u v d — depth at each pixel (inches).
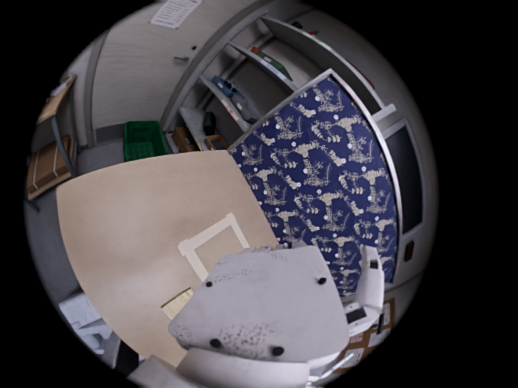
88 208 8.04
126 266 9.13
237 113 27.18
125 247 9.90
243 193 25.82
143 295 8.83
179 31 11.04
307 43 10.39
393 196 9.18
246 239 21.56
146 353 4.29
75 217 6.47
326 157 16.58
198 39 16.31
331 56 8.75
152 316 8.08
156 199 14.42
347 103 10.75
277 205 25.05
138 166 14.01
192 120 38.83
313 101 14.43
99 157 29.23
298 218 22.83
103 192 9.88
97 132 24.66
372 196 12.42
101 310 4.49
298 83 23.41
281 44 18.31
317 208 19.91
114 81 14.73
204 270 14.76
